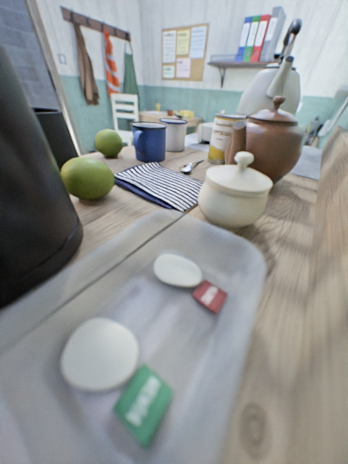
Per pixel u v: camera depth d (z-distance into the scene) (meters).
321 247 0.172
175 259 0.162
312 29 1.569
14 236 0.105
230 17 1.858
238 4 1.774
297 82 0.475
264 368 0.107
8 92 0.091
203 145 0.588
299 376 0.102
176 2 2.080
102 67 2.325
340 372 0.077
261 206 0.180
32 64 2.701
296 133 0.253
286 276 0.166
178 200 0.255
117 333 0.109
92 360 0.096
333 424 0.068
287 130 0.251
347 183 0.197
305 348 0.110
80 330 0.110
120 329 0.112
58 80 2.013
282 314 0.135
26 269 0.118
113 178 0.249
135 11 2.347
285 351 0.115
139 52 2.631
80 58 2.001
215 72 2.197
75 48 2.019
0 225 0.096
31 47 2.617
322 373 0.086
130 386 0.091
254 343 0.118
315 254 0.177
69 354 0.098
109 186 0.238
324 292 0.123
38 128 0.119
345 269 0.114
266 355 0.113
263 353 0.113
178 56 2.355
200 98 2.468
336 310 0.101
